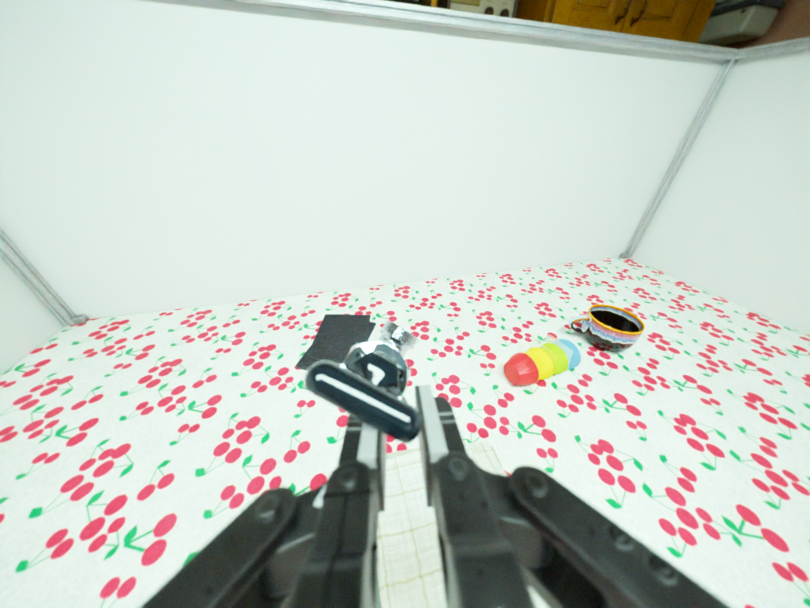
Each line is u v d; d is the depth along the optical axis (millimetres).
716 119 750
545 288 812
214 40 452
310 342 589
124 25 419
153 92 466
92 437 403
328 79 518
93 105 456
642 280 869
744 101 697
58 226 531
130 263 600
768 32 1096
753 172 697
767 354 586
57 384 482
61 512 326
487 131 649
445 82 571
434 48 535
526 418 444
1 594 269
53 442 396
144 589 273
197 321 643
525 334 627
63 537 306
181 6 423
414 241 759
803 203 629
